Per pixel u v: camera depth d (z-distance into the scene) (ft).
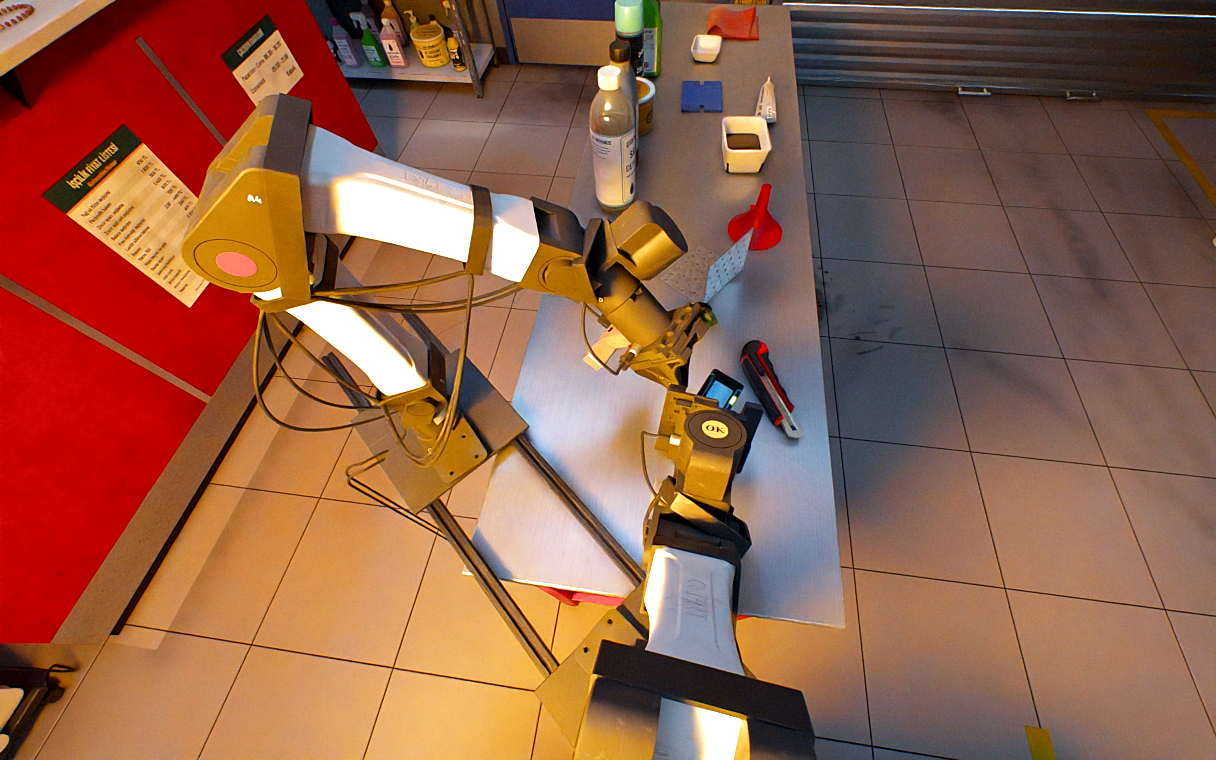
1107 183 7.553
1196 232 6.957
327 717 4.199
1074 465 5.206
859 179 7.748
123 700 4.301
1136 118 8.413
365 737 4.119
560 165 8.124
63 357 3.863
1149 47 8.028
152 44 4.261
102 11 3.883
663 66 4.066
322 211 1.109
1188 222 7.066
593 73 9.633
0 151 3.391
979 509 4.989
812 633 4.442
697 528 1.342
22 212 3.536
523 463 2.252
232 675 4.381
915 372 5.860
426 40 8.701
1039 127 8.347
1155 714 4.068
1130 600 4.518
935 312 6.333
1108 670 4.237
